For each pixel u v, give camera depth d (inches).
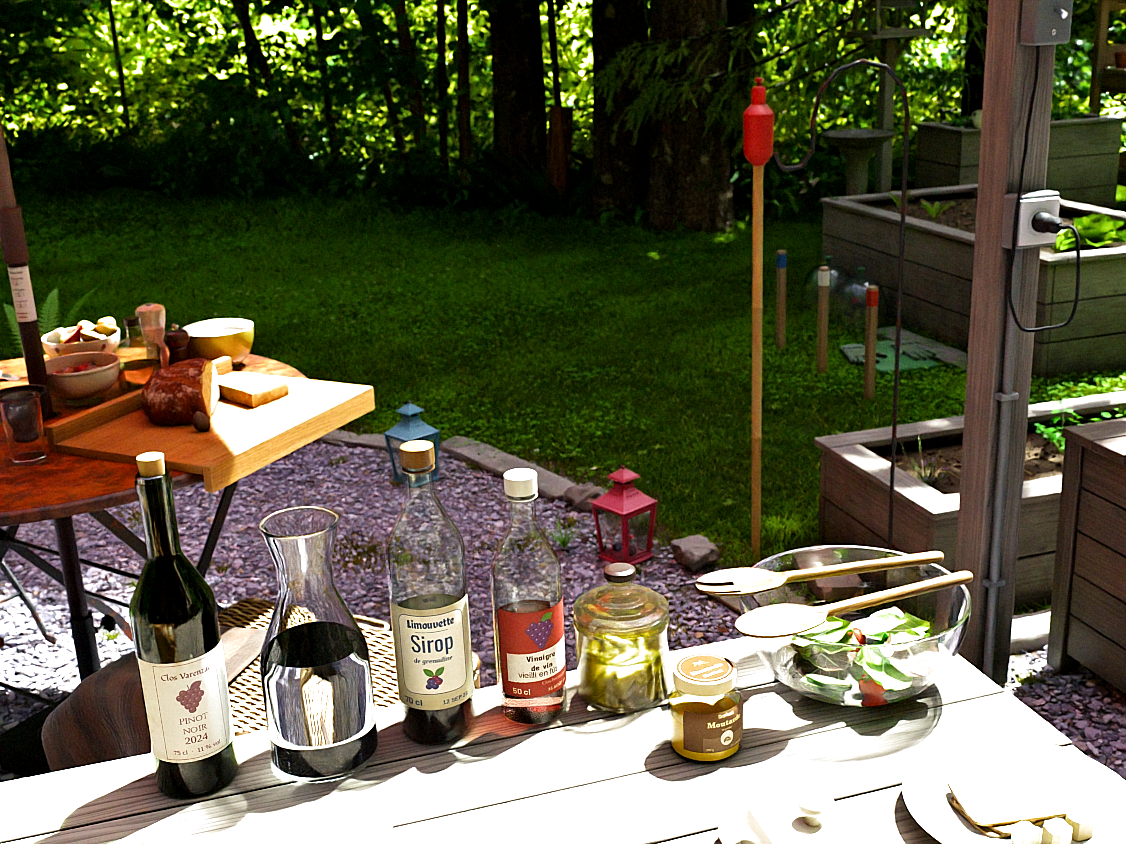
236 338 103.64
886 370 192.46
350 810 44.50
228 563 138.14
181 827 43.98
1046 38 89.13
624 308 238.76
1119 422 104.16
